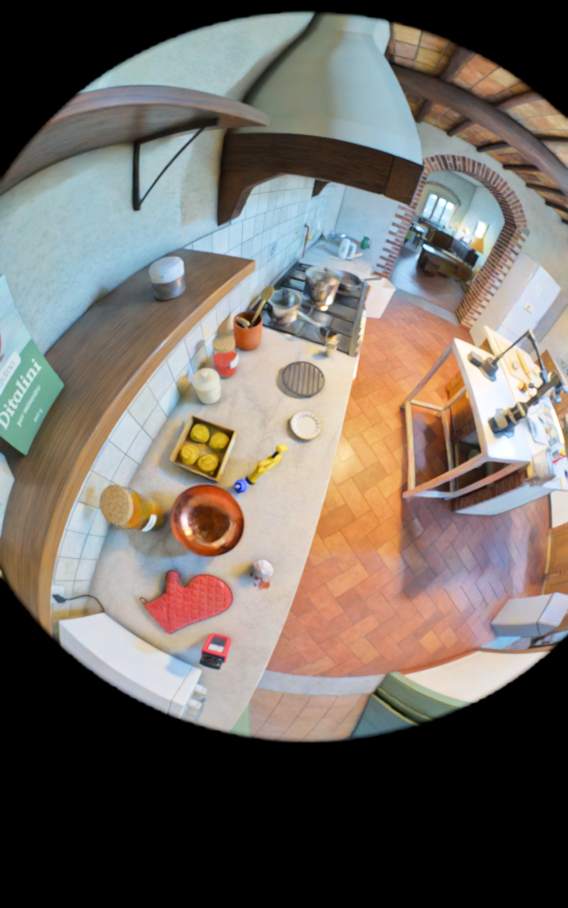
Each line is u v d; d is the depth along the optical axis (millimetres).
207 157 380
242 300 1050
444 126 1202
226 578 448
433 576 1120
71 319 261
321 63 183
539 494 978
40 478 112
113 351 248
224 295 402
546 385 752
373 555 1239
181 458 631
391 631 814
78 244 208
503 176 1429
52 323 216
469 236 6577
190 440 691
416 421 2044
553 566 774
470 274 5600
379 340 2713
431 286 4477
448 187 6341
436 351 2854
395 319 3119
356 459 1709
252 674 215
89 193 165
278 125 342
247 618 373
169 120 121
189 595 365
